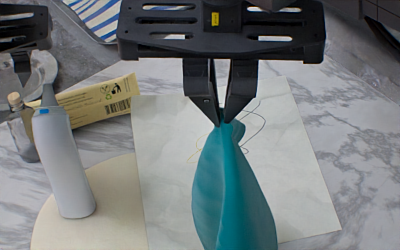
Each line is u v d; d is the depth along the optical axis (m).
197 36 0.568
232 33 0.569
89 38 1.266
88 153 1.030
